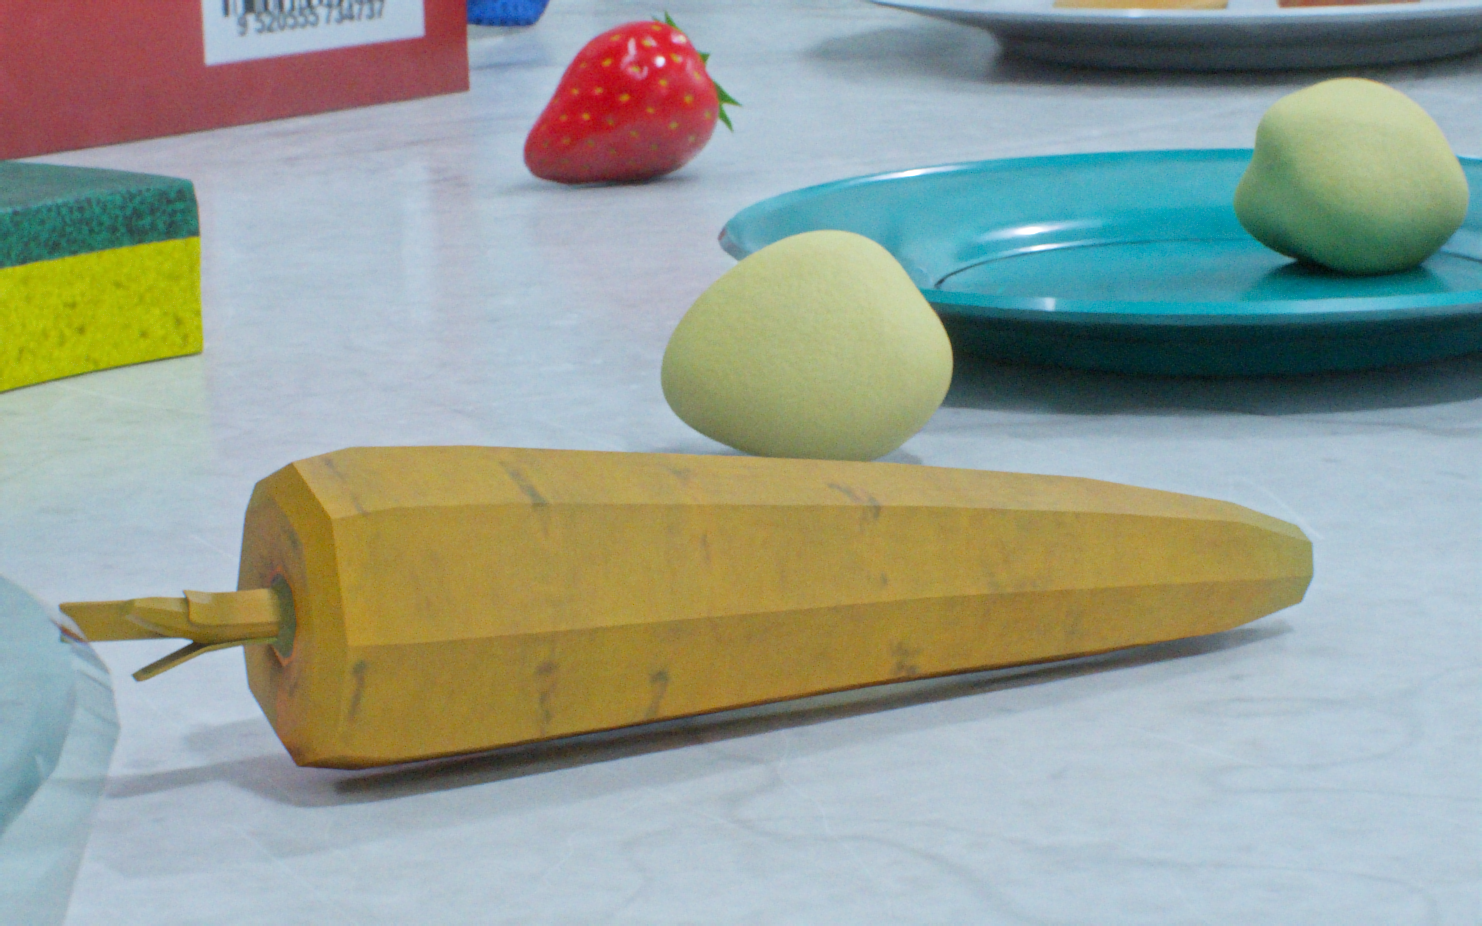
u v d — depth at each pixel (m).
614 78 0.782
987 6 0.938
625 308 0.653
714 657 0.395
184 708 0.419
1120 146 0.831
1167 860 0.359
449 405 0.576
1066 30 0.943
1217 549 0.425
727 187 0.787
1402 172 0.622
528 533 0.384
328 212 0.768
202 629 0.381
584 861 0.364
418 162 0.835
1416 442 0.533
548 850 0.367
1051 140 0.843
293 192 0.796
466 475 0.387
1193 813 0.373
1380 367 0.582
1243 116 0.874
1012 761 0.391
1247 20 0.913
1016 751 0.395
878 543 0.403
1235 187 0.682
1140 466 0.523
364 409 0.575
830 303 0.516
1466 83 0.922
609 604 0.386
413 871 0.362
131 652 0.442
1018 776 0.386
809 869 0.359
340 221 0.756
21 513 0.513
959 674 0.421
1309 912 0.344
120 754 0.402
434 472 0.386
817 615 0.398
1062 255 0.656
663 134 0.784
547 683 0.386
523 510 0.384
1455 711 0.405
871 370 0.512
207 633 0.382
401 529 0.377
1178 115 0.878
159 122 0.885
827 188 0.669
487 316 0.649
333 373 0.603
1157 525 0.421
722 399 0.517
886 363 0.512
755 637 0.396
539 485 0.388
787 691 0.402
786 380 0.513
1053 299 0.552
